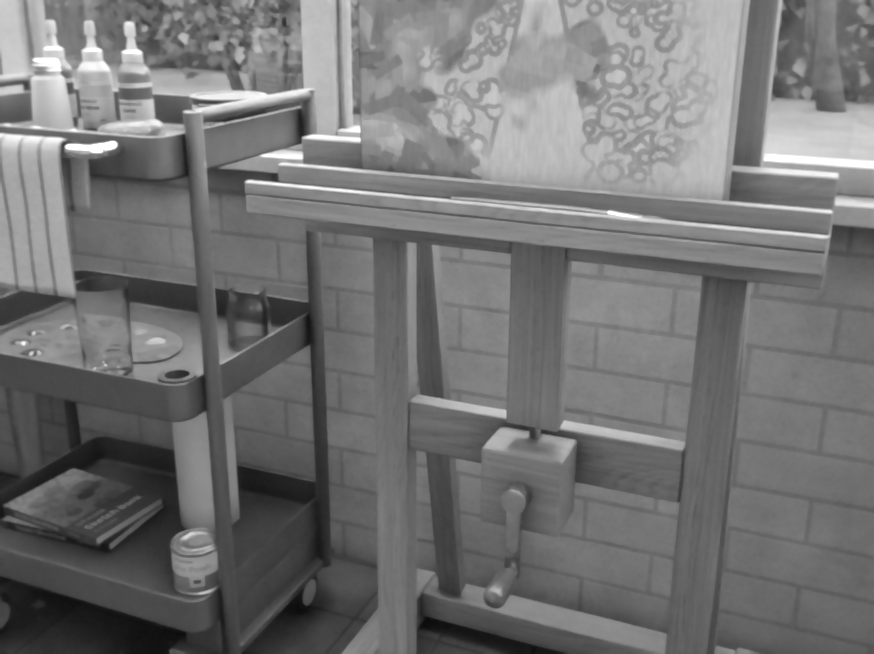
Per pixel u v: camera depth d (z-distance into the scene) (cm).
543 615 157.1
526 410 117.9
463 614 160.6
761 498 150.0
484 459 118.2
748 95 100.6
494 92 103.4
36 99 144.7
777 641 156.1
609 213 97.2
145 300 170.3
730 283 107.0
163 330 157.7
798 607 153.0
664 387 150.7
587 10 97.2
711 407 112.1
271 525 164.1
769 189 99.4
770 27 97.8
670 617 122.5
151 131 139.5
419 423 128.6
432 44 104.5
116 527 158.3
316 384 154.4
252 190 108.8
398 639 140.9
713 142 96.3
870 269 134.0
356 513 181.6
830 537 147.6
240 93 145.0
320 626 166.0
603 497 160.5
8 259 121.2
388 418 130.0
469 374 163.3
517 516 116.2
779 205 99.5
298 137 142.2
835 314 137.5
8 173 116.7
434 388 141.6
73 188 119.1
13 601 172.1
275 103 131.7
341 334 170.9
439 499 152.1
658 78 96.5
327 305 170.2
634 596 163.8
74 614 168.7
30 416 192.2
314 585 170.2
